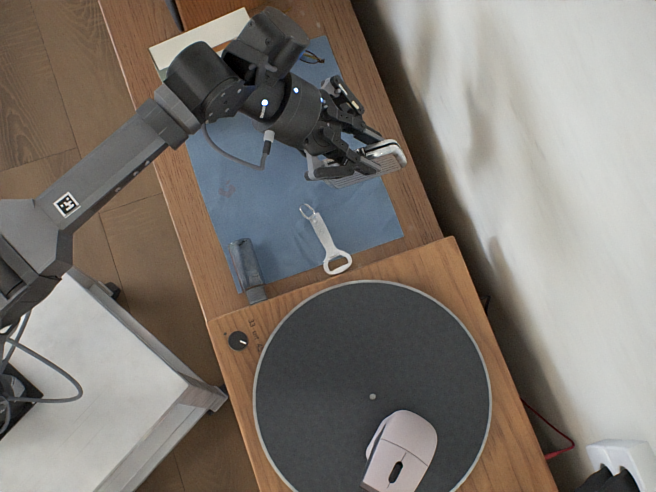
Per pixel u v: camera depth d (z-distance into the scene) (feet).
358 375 3.202
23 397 3.299
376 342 3.231
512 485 3.188
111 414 3.604
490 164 3.198
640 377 2.517
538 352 3.417
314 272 3.615
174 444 4.774
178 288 5.656
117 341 3.674
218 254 3.629
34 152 5.859
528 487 3.187
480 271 3.861
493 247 3.528
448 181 3.875
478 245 3.744
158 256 5.704
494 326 3.952
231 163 3.717
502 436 3.227
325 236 3.627
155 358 3.659
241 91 2.583
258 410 3.169
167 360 4.876
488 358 3.293
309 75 3.814
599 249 2.484
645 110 1.972
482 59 2.905
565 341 3.052
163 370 3.647
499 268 3.547
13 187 5.802
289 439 3.147
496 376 3.278
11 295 2.465
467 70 3.096
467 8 2.886
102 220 5.756
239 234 3.645
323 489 3.108
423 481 3.118
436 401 3.183
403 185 3.706
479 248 3.745
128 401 3.617
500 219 3.306
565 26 2.223
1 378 3.396
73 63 6.009
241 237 3.643
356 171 3.247
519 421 3.241
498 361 3.291
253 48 2.582
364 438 3.150
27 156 5.852
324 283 3.354
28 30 6.061
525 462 3.207
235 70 2.627
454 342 3.234
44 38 6.049
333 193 3.691
